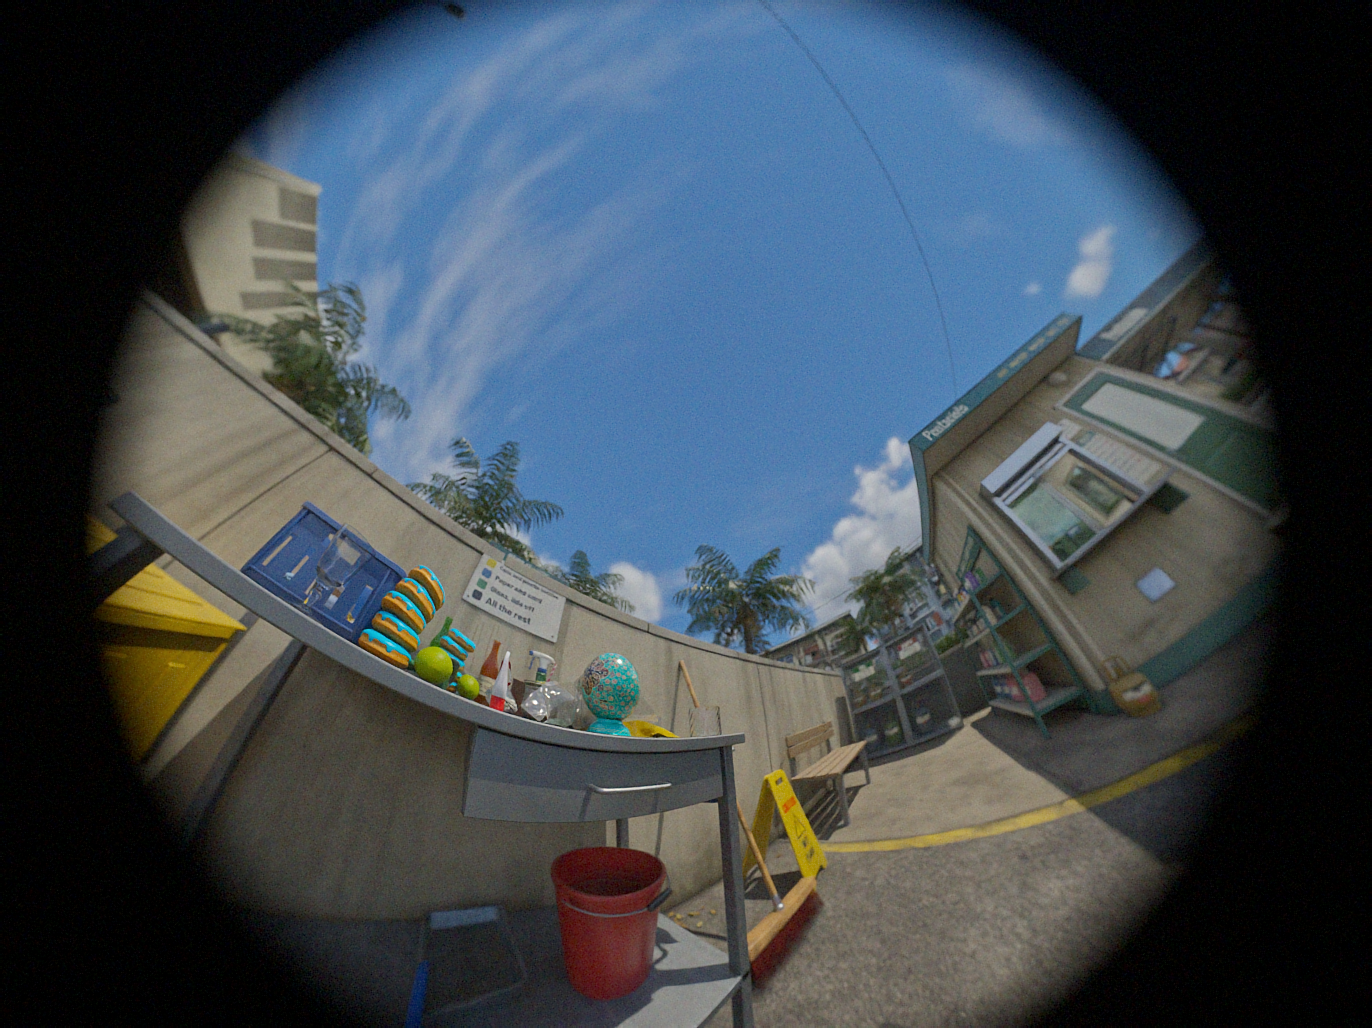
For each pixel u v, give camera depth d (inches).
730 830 11.99
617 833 17.47
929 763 36.35
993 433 45.20
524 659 28.70
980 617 45.24
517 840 10.94
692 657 54.04
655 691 41.85
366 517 16.55
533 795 7.01
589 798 8.79
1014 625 35.41
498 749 7.59
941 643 98.70
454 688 15.09
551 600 37.80
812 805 43.55
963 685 65.34
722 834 12.01
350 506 14.61
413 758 9.72
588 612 42.28
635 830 20.11
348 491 14.61
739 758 42.67
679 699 44.22
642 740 13.53
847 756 47.02
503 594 31.49
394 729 9.93
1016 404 36.45
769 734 54.16
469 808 4.43
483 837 8.98
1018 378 30.13
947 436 53.83
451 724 15.47
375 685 10.66
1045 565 24.08
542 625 34.04
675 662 49.76
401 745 9.55
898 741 67.06
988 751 21.92
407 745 10.06
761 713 57.66
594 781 9.84
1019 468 32.85
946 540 77.41
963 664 70.89
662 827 22.50
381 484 19.65
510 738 8.49
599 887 8.52
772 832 30.75
